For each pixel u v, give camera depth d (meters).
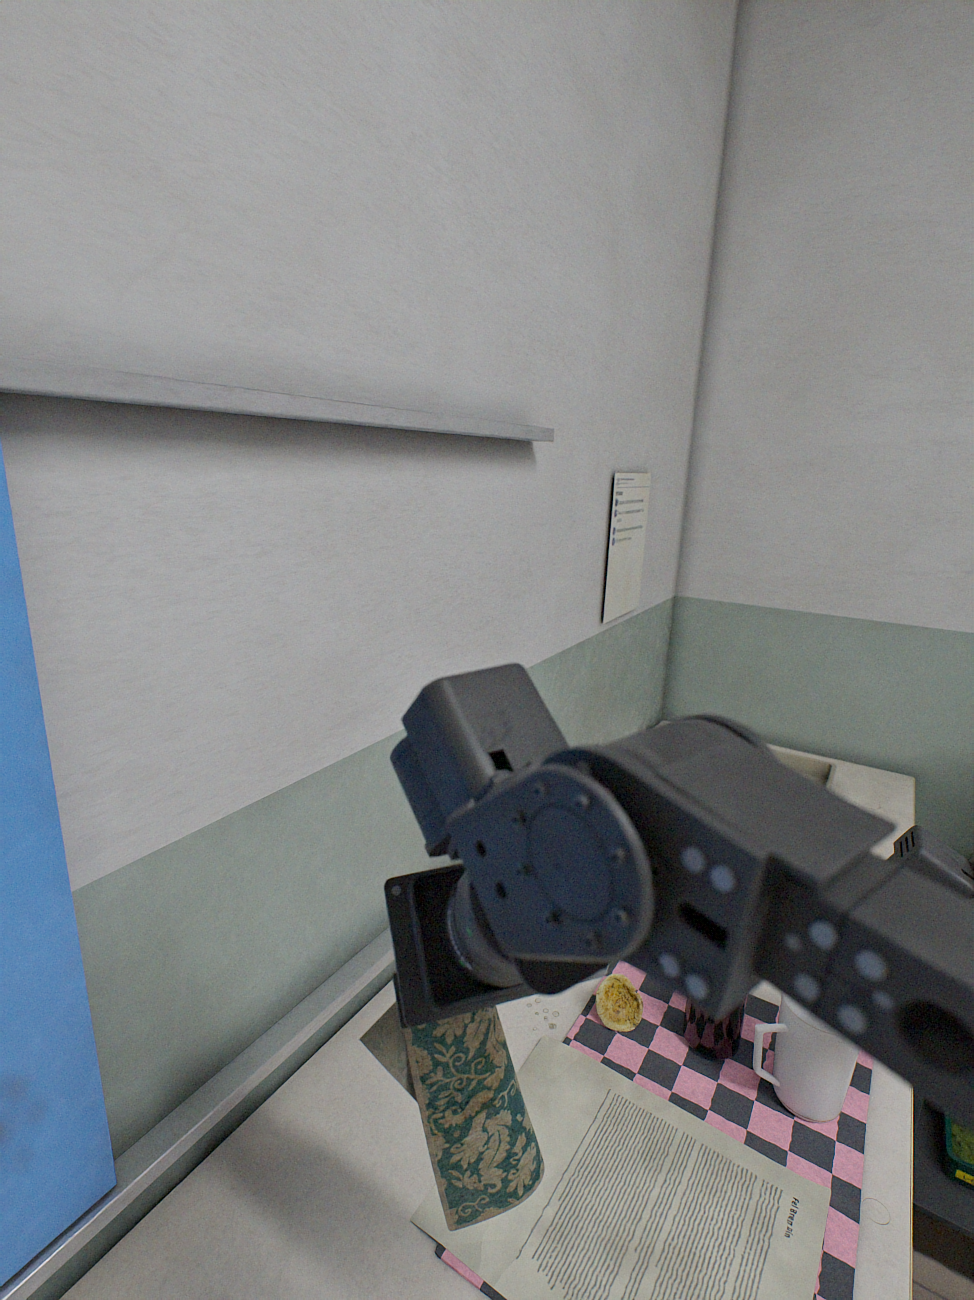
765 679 1.713
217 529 0.567
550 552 1.113
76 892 0.516
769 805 0.175
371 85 0.628
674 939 0.179
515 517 0.994
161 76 0.468
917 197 1.353
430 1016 0.320
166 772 0.565
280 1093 0.733
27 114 0.407
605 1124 0.705
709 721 0.227
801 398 1.538
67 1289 0.568
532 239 0.907
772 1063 0.784
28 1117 0.478
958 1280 1.351
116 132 0.450
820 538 1.577
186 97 0.485
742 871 0.158
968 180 1.307
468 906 0.257
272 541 0.619
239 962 0.673
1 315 0.413
